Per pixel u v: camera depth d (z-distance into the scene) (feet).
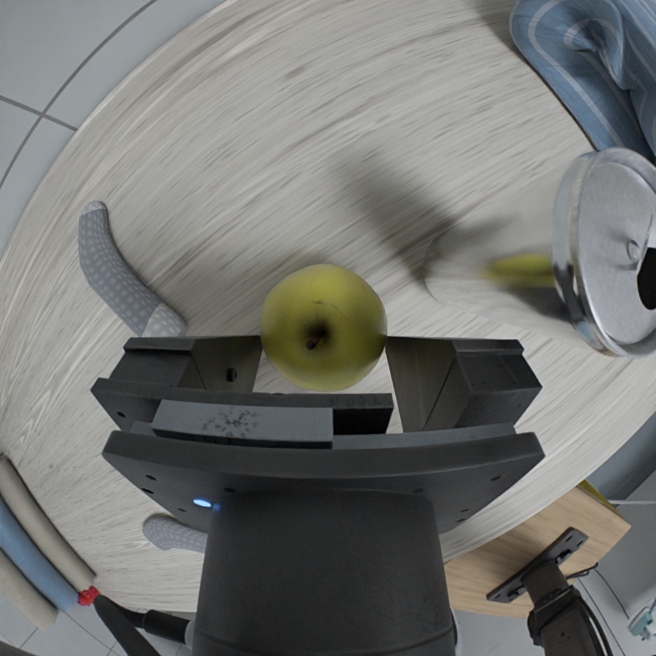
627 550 2.337
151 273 0.726
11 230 0.545
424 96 0.579
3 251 0.568
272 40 0.583
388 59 0.568
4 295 0.681
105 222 0.687
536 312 0.227
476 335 0.662
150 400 0.197
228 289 0.709
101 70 0.382
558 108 0.525
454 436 0.195
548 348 0.643
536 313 0.229
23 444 0.986
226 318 0.721
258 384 0.739
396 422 0.716
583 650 0.291
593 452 0.668
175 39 0.427
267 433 0.179
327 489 0.166
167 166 0.674
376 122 0.606
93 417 0.843
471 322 0.658
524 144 0.567
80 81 0.365
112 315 0.763
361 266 0.667
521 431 0.685
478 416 0.240
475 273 0.335
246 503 0.168
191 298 0.723
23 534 0.840
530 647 2.085
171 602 1.041
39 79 0.271
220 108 0.635
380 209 0.642
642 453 3.407
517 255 0.226
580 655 0.276
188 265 0.711
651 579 1.476
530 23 0.372
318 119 0.619
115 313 0.725
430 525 0.174
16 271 0.664
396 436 0.197
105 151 0.608
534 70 0.511
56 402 0.868
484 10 0.483
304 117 0.621
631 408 0.629
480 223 0.323
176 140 0.660
